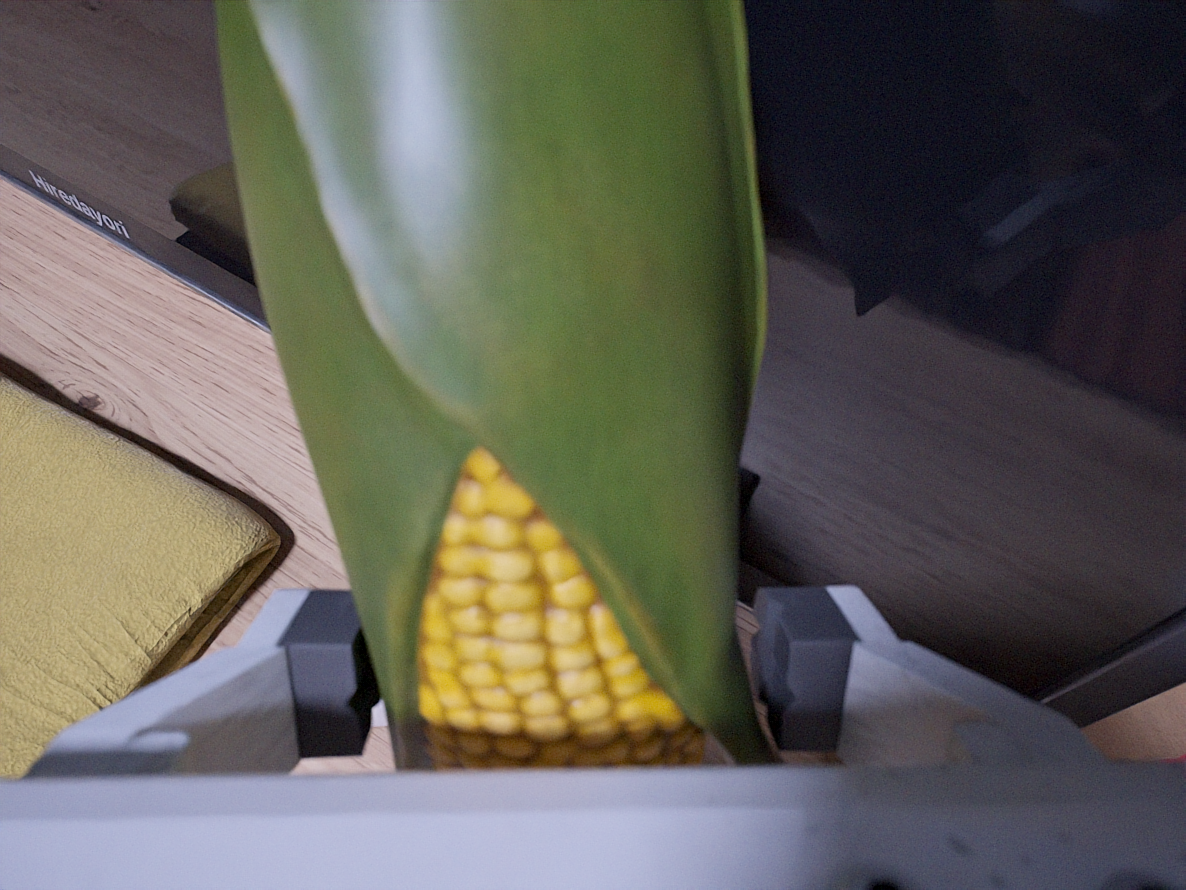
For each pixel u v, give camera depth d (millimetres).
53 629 243
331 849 56
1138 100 95
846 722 102
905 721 93
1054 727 82
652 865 55
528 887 53
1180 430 121
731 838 58
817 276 137
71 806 60
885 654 96
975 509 155
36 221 381
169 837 57
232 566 262
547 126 65
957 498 155
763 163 128
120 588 250
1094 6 91
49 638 241
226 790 62
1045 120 102
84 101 233
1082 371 123
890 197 120
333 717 100
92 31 205
